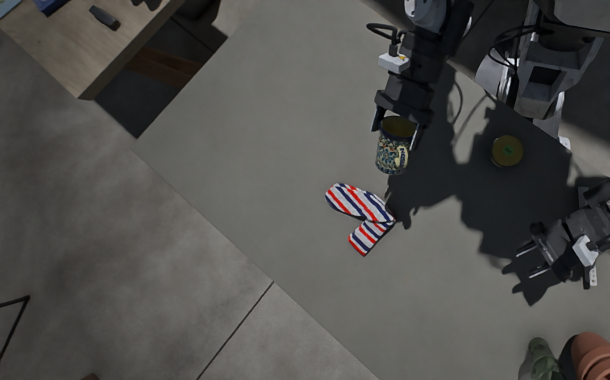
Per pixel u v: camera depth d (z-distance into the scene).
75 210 1.580
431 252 0.750
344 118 0.820
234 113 0.836
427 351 0.711
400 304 0.732
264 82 0.848
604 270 0.726
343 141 0.809
